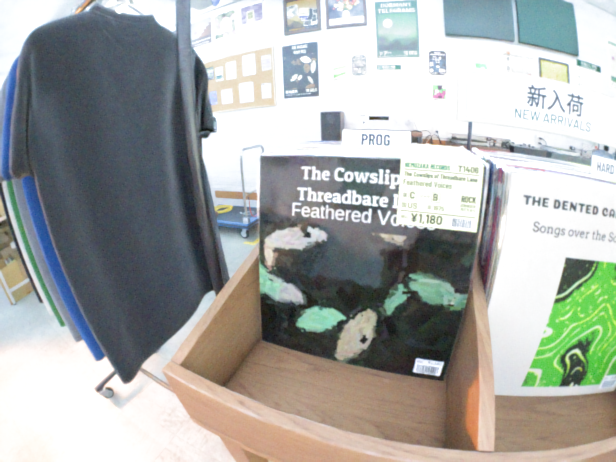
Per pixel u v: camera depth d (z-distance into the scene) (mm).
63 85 281
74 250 335
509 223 271
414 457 171
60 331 1278
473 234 303
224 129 2800
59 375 969
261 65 2367
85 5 367
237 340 391
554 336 262
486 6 1460
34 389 827
